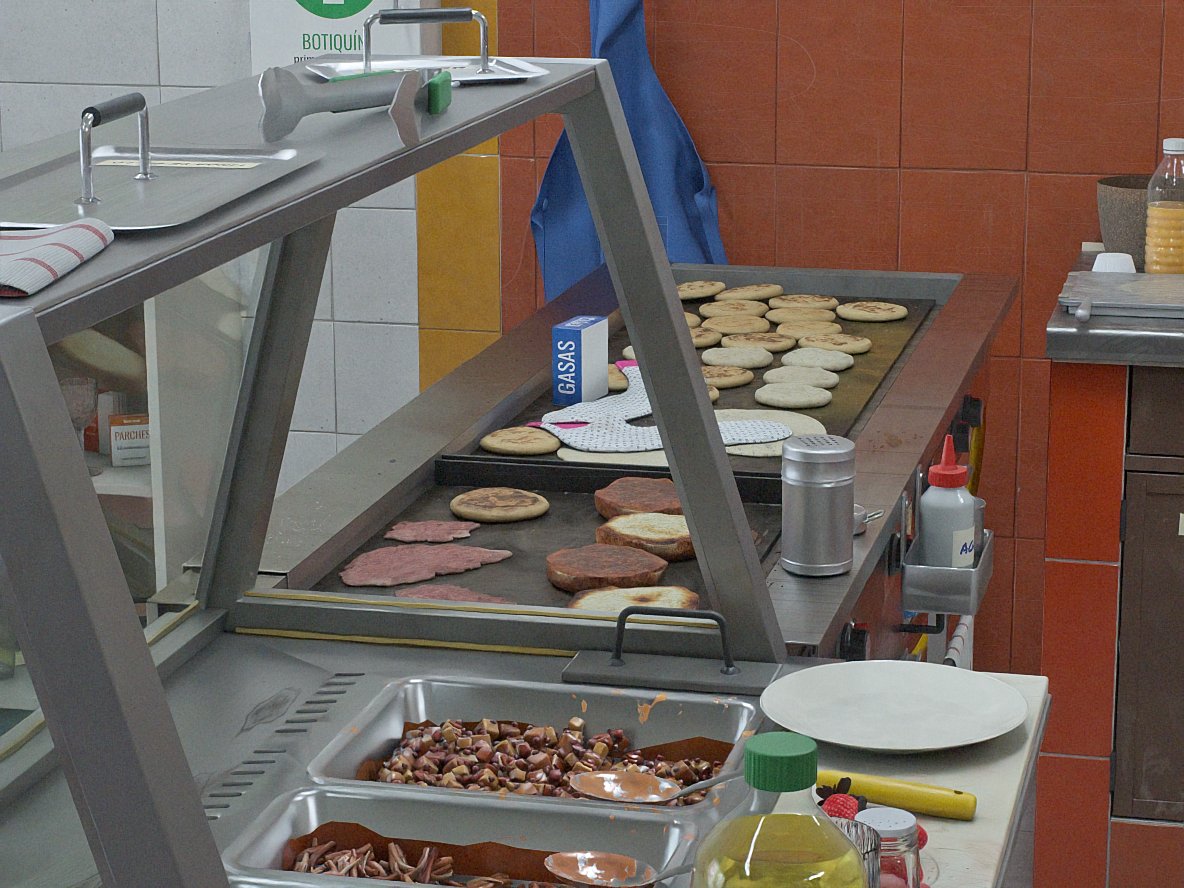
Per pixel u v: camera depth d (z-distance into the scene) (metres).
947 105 4.549
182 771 1.303
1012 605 4.721
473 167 4.770
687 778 2.256
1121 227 4.349
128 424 4.758
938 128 4.562
